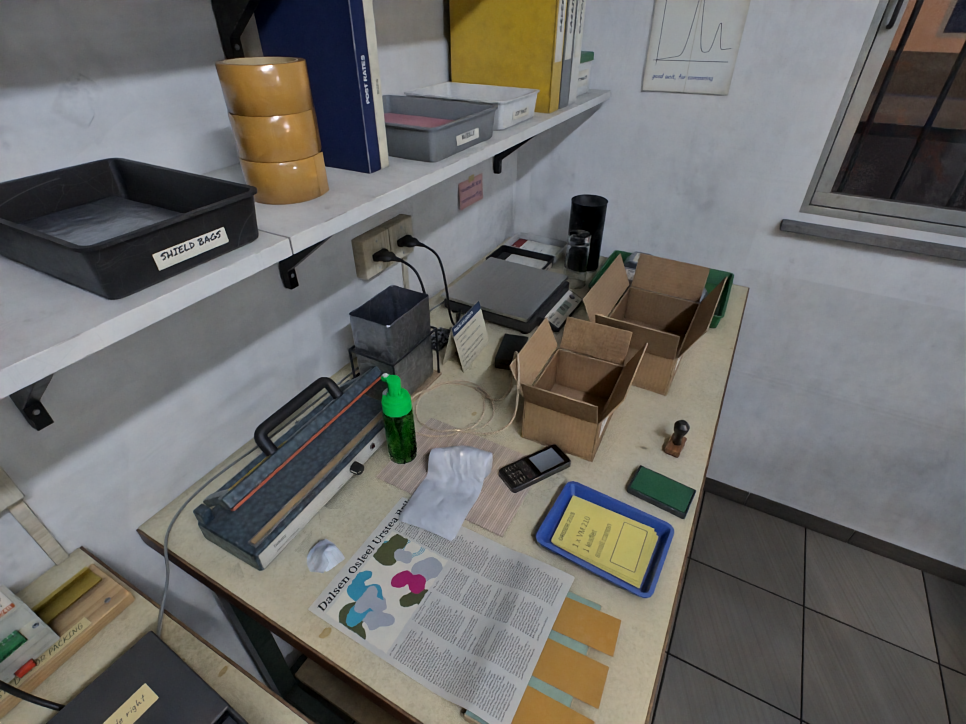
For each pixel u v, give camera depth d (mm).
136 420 717
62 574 660
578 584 692
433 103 899
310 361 1002
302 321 951
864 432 1493
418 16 995
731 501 1853
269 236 516
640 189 1444
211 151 702
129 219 506
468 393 1023
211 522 717
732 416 1678
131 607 624
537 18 971
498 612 651
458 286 1292
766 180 1283
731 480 1814
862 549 1694
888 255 1240
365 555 726
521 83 1048
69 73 540
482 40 1041
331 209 581
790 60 1140
